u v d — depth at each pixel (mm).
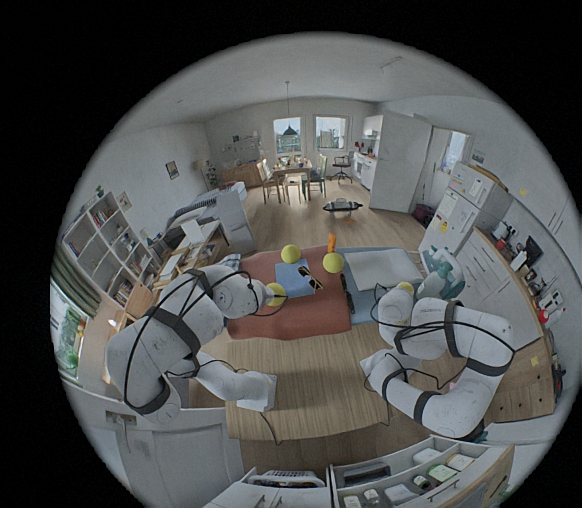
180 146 1422
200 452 426
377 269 575
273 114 2167
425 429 869
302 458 804
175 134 1052
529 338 489
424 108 912
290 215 2533
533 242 433
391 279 548
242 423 439
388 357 343
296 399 506
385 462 709
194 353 159
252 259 607
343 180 3896
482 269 987
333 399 507
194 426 491
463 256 1239
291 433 434
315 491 443
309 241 2086
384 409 477
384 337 341
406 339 292
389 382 267
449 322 161
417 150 1573
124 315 913
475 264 1094
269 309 485
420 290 479
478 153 706
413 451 728
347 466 718
